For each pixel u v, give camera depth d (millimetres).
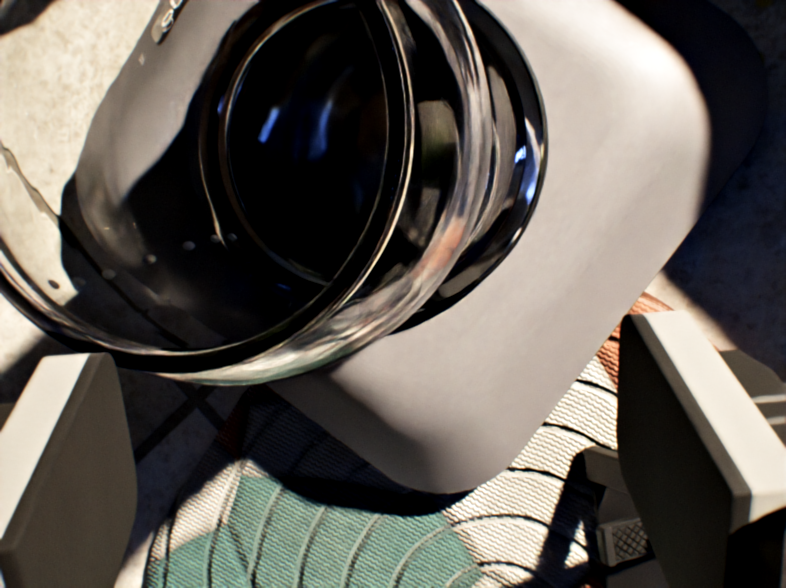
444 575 276
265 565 286
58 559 93
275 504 283
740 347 256
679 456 99
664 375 103
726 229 254
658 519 109
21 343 296
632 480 119
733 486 85
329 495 280
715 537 90
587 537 267
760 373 110
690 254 256
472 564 274
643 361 110
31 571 86
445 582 276
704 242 255
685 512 99
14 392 299
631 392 117
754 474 87
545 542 269
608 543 229
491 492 271
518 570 272
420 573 277
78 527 100
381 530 278
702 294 257
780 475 86
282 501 283
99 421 110
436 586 277
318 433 278
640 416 113
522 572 271
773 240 252
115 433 116
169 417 290
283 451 281
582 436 264
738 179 252
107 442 112
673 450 101
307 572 284
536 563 270
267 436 282
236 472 285
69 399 104
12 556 83
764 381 108
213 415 287
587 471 262
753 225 252
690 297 257
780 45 246
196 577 291
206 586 291
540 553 270
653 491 110
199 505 288
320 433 278
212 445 285
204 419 288
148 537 296
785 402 104
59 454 96
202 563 290
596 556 267
